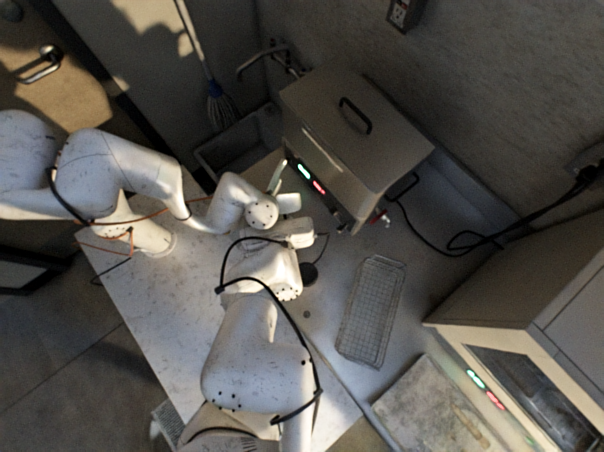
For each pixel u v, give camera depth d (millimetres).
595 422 418
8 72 915
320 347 781
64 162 421
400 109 910
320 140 615
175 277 963
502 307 523
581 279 438
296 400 335
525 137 658
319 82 652
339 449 1476
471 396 747
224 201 615
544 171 672
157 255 974
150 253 976
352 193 654
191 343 903
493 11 556
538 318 421
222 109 1429
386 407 736
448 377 735
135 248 958
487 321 518
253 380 341
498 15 554
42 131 459
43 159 454
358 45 895
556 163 639
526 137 656
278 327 917
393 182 583
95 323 1652
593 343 411
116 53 1023
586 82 511
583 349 409
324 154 644
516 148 692
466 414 732
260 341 389
